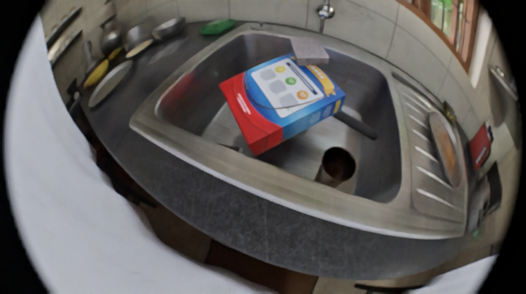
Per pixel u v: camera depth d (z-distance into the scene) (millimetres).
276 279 732
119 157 207
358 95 449
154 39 520
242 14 507
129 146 219
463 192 130
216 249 832
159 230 863
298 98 312
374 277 115
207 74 381
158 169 199
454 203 131
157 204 962
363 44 420
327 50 393
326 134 441
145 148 217
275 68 352
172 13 553
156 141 220
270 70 352
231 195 184
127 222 167
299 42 355
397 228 144
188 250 815
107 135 233
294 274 747
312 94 312
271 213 174
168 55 384
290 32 434
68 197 50
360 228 157
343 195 179
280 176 194
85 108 306
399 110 263
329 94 307
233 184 191
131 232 156
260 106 318
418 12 178
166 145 215
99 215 103
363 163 367
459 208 111
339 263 137
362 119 468
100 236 65
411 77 372
